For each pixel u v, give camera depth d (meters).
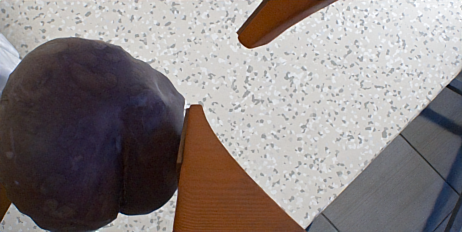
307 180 0.259
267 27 0.087
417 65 0.276
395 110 0.270
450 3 0.285
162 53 0.266
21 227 0.243
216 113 0.262
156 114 0.116
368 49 0.276
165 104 0.119
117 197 0.110
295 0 0.083
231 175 0.086
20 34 0.263
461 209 1.035
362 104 0.269
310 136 0.263
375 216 1.153
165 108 0.119
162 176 0.115
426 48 0.278
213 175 0.086
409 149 1.191
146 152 0.112
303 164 0.260
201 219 0.074
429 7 0.284
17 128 0.094
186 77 0.265
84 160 0.100
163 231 0.248
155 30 0.269
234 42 0.271
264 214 0.076
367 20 0.279
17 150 0.093
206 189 0.082
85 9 0.268
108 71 0.108
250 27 0.088
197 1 0.274
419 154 1.193
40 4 0.267
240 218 0.074
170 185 0.118
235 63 0.268
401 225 1.153
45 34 0.264
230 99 0.264
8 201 0.107
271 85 0.267
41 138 0.094
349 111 0.268
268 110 0.264
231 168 0.089
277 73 0.269
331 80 0.270
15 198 0.095
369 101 0.270
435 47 0.279
